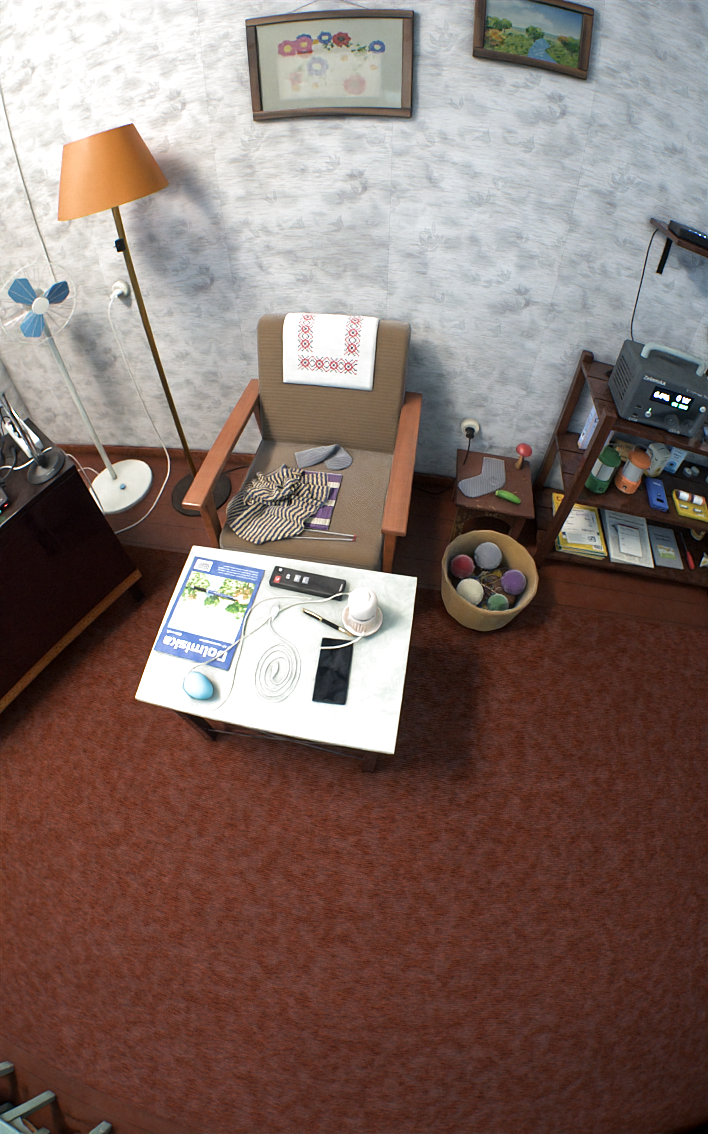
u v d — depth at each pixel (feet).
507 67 2.150
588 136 2.497
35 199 3.526
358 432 5.142
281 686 3.459
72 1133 2.050
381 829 4.323
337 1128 2.507
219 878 4.046
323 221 3.826
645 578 5.829
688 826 4.029
